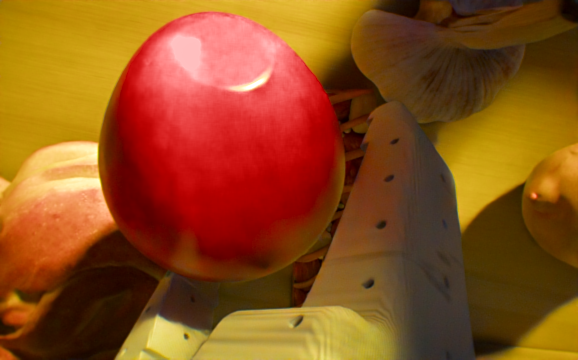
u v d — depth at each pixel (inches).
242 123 2.26
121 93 2.47
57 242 5.36
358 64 5.39
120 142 2.50
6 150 6.93
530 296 7.74
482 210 7.13
